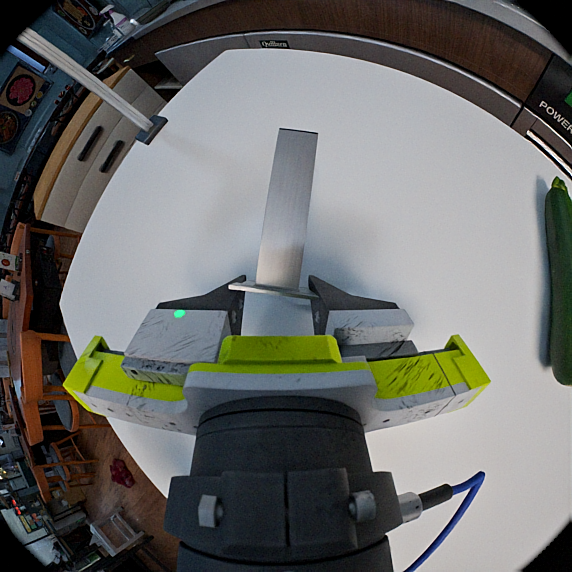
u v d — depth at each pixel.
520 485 0.091
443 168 0.163
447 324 0.153
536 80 0.089
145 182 0.284
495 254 0.143
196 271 0.228
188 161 0.258
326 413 0.050
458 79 0.199
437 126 0.166
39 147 1.819
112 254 0.288
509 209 0.139
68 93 1.128
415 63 0.228
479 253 0.148
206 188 0.239
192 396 0.054
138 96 0.631
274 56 0.248
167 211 0.256
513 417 0.117
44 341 0.976
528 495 0.080
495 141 0.143
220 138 0.246
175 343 0.075
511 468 0.103
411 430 0.149
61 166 0.527
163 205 0.260
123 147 0.733
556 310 0.099
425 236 0.165
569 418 0.084
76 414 0.897
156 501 1.127
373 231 0.179
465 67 0.170
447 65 0.189
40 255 0.882
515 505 0.084
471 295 0.148
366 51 0.263
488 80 0.165
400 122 0.179
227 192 0.229
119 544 1.358
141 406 0.062
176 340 0.076
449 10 0.093
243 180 0.224
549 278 0.119
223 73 0.276
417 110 0.174
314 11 0.217
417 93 0.175
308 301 0.190
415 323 0.161
